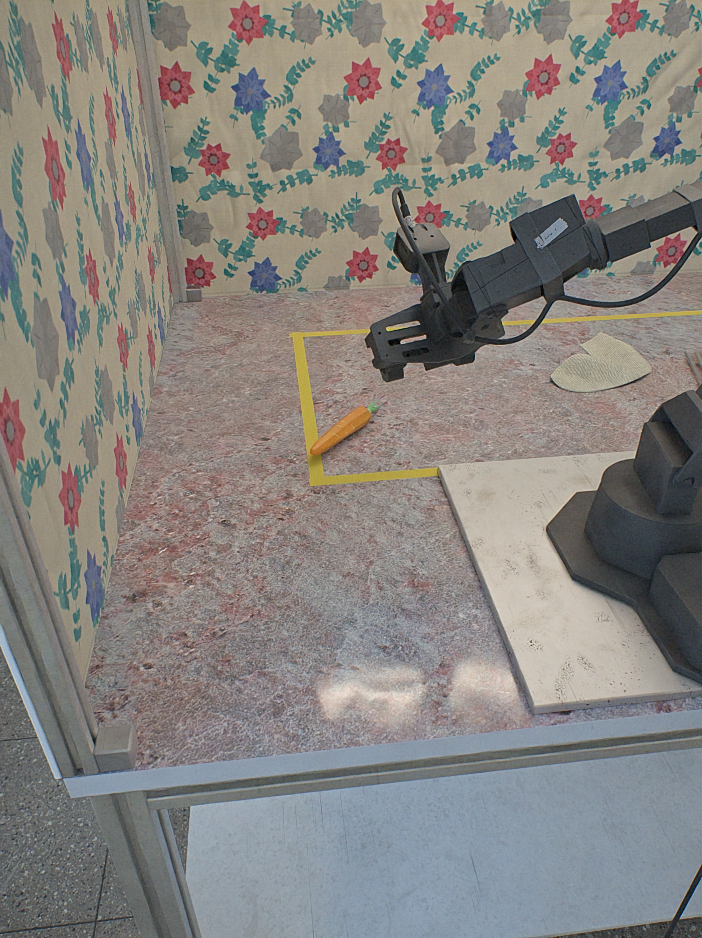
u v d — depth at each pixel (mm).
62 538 647
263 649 715
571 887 1074
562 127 1427
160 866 712
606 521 772
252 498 927
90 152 863
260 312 1457
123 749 592
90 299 811
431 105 1376
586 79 1383
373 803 1187
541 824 1154
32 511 575
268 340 1341
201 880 1087
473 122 1402
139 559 830
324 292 1549
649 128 1448
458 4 1288
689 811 1170
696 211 588
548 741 653
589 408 1116
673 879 1082
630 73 1386
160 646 720
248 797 664
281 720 646
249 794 661
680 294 1521
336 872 1095
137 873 718
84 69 863
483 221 1514
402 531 868
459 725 640
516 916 1041
